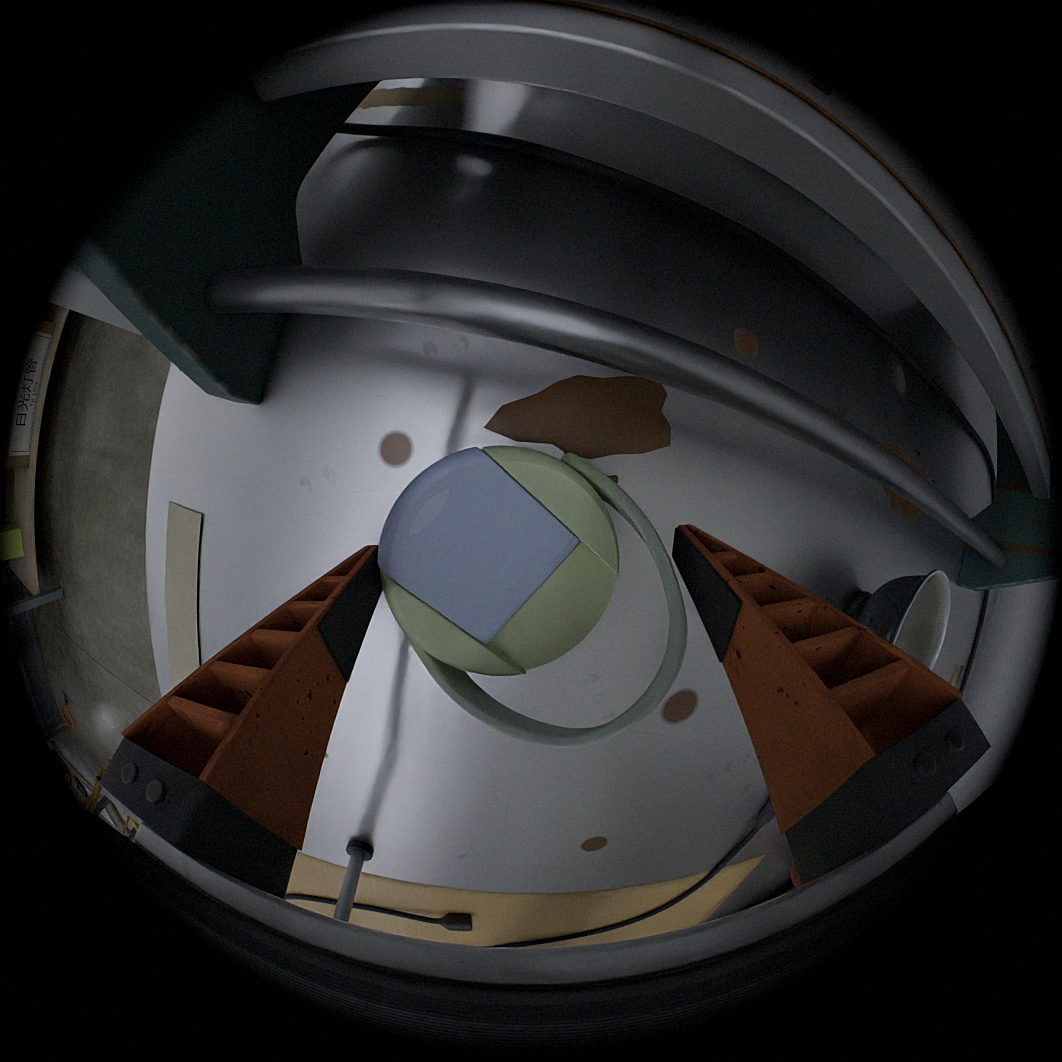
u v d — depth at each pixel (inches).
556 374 5.19
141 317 2.02
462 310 3.10
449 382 5.06
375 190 4.49
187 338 2.72
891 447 6.02
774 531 5.84
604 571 4.60
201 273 2.48
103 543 31.72
